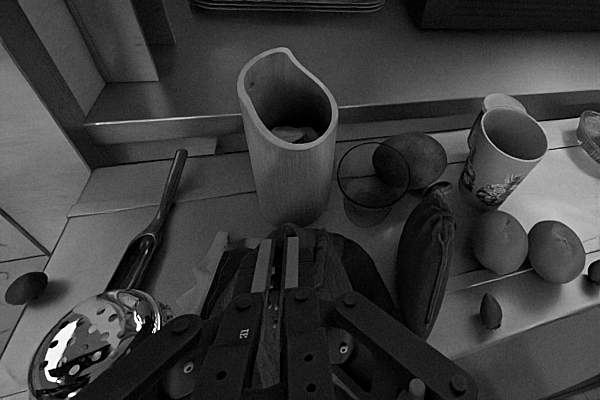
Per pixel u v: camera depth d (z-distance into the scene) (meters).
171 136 0.406
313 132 0.323
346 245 0.334
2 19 0.266
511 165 0.361
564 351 1.032
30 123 0.322
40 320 0.278
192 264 0.328
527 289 0.371
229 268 0.301
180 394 0.107
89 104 0.377
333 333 0.123
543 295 0.370
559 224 0.384
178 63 0.457
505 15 0.662
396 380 0.109
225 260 0.302
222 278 0.298
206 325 0.118
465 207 0.434
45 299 0.288
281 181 0.300
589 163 0.537
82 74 0.366
